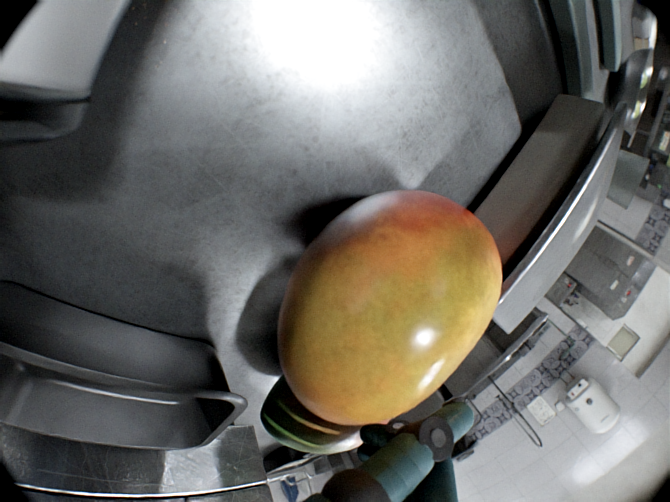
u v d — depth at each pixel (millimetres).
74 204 58
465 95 103
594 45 105
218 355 133
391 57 79
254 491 146
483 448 1887
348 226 61
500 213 136
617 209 1562
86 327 74
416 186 128
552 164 114
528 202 123
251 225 102
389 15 66
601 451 977
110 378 62
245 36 56
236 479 148
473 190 152
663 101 758
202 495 118
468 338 51
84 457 78
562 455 1248
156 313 104
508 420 1848
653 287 2201
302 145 90
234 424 215
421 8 66
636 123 173
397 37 73
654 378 865
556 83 120
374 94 87
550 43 94
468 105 107
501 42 86
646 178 1124
